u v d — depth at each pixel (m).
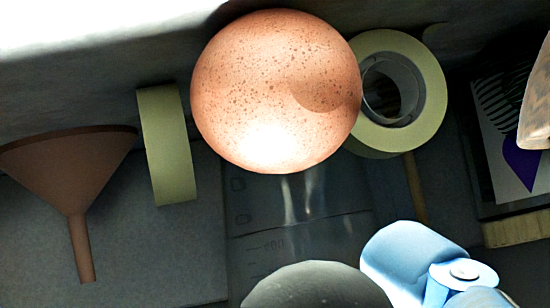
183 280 0.577
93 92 0.392
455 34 0.423
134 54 0.341
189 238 0.581
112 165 0.497
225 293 0.580
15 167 0.477
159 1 0.282
